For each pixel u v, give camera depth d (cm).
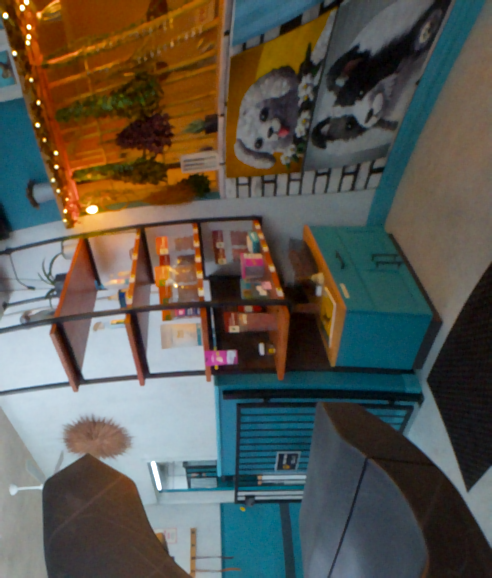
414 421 225.3
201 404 413.8
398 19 159.0
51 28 285.7
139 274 225.9
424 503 8.3
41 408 433.0
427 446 211.6
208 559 555.6
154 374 235.1
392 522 9.3
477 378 153.7
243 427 264.5
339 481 11.4
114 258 272.7
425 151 178.8
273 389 229.7
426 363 198.7
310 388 226.1
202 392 398.2
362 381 218.4
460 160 157.2
